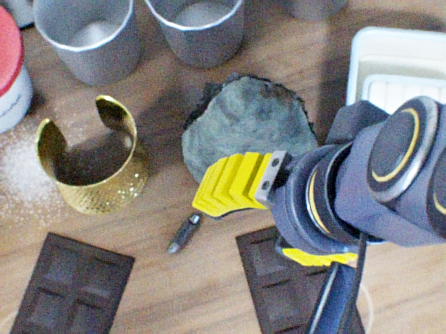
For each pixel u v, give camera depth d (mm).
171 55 707
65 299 648
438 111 349
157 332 640
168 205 669
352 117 453
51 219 672
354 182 392
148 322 642
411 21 701
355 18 706
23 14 727
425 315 629
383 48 667
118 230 666
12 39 642
